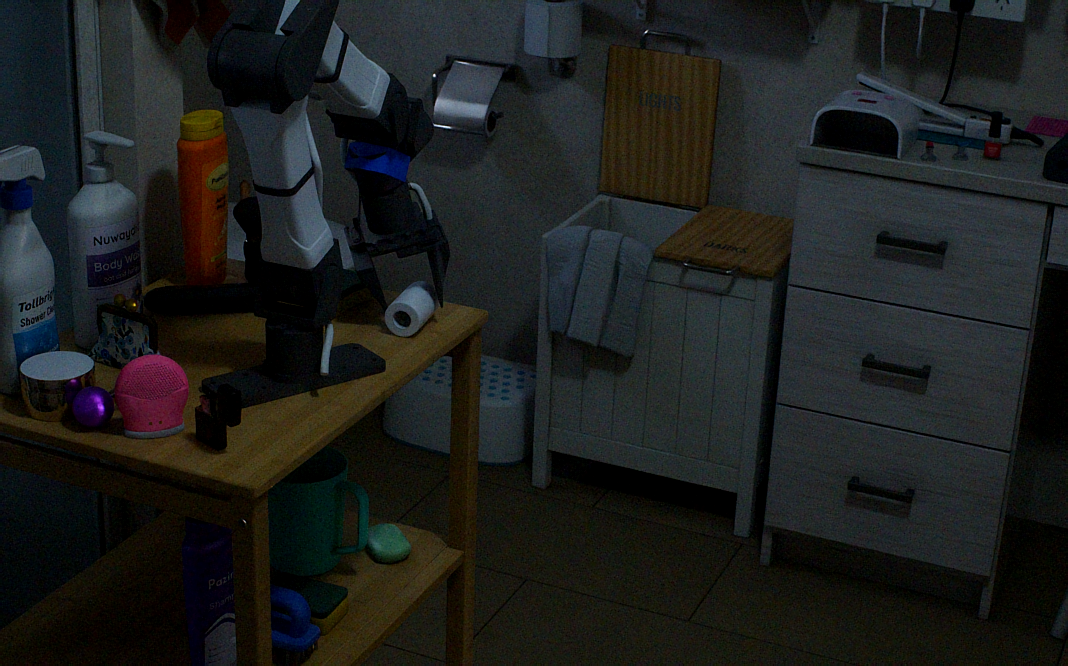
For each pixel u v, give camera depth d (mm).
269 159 1780
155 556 2195
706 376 3205
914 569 3103
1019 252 2772
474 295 3735
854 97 2862
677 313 3187
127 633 2029
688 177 3399
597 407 3324
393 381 1938
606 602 3049
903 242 2816
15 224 1818
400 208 2031
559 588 3087
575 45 3356
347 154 2017
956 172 2761
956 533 2980
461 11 3524
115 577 2144
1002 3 2894
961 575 3024
